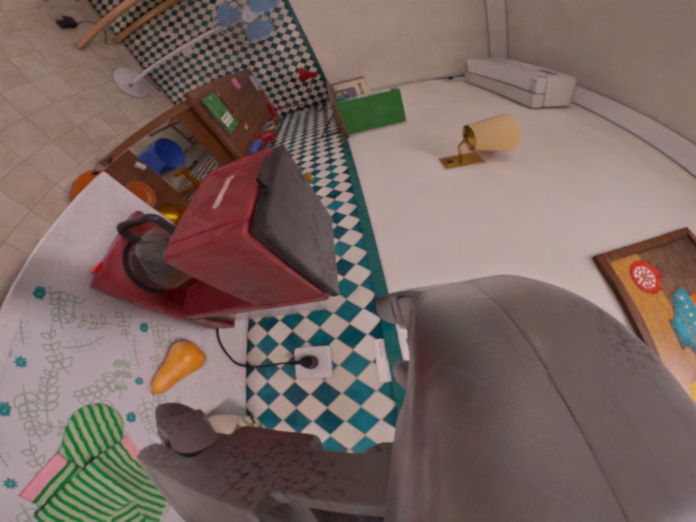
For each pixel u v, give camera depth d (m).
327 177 0.875
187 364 0.303
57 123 0.541
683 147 0.389
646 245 0.355
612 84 0.565
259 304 0.311
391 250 0.593
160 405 0.057
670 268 0.307
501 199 0.588
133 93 0.954
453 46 1.164
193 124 0.802
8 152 0.351
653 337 0.261
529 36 0.806
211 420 0.311
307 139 1.184
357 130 1.042
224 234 0.174
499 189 0.611
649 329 0.274
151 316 0.323
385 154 0.869
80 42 0.444
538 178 0.593
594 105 0.724
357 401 0.402
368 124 1.013
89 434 0.137
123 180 0.512
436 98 1.153
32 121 0.415
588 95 0.738
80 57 0.513
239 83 1.065
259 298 0.290
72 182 0.673
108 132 0.844
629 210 0.433
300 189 0.279
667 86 0.312
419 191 0.691
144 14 0.612
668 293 0.286
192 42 0.816
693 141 0.339
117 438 0.166
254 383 0.476
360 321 0.506
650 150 0.506
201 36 0.796
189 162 1.536
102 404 0.178
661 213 0.385
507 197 0.586
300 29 1.020
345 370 0.448
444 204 0.634
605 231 0.433
